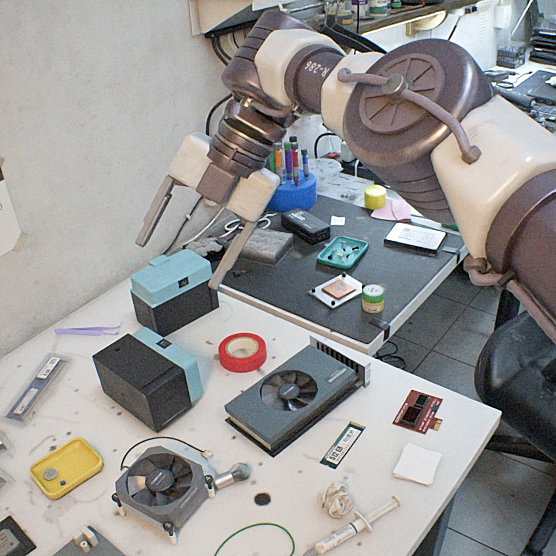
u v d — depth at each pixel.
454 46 0.341
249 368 0.860
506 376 1.278
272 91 0.498
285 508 0.665
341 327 0.932
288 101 0.499
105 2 0.857
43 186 0.887
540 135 0.301
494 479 1.534
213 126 1.144
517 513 1.432
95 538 0.616
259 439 0.740
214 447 0.748
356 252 1.106
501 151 0.295
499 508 1.453
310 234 1.130
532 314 0.285
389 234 1.141
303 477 0.701
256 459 0.728
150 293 0.892
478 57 2.091
